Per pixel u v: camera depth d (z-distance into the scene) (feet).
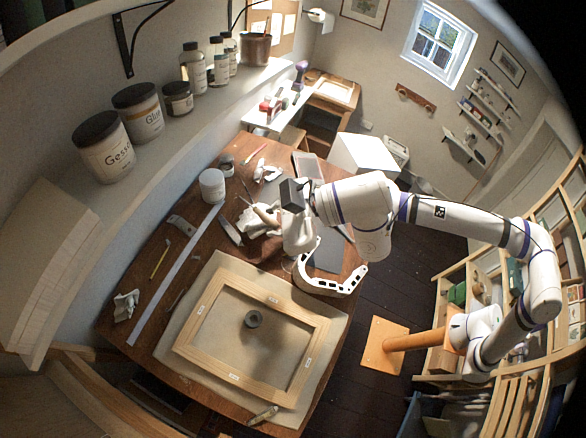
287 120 3.437
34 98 0.677
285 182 1.523
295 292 2.320
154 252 2.475
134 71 1.237
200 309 2.165
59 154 1.086
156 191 2.400
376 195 1.314
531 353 1.316
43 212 0.854
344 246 2.556
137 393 2.717
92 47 0.786
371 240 1.580
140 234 2.480
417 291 5.310
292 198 1.448
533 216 1.596
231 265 2.433
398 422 3.763
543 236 0.555
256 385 1.871
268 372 1.978
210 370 1.921
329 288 2.083
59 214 0.847
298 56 4.141
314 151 6.293
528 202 2.638
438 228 1.469
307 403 1.838
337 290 2.091
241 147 3.248
